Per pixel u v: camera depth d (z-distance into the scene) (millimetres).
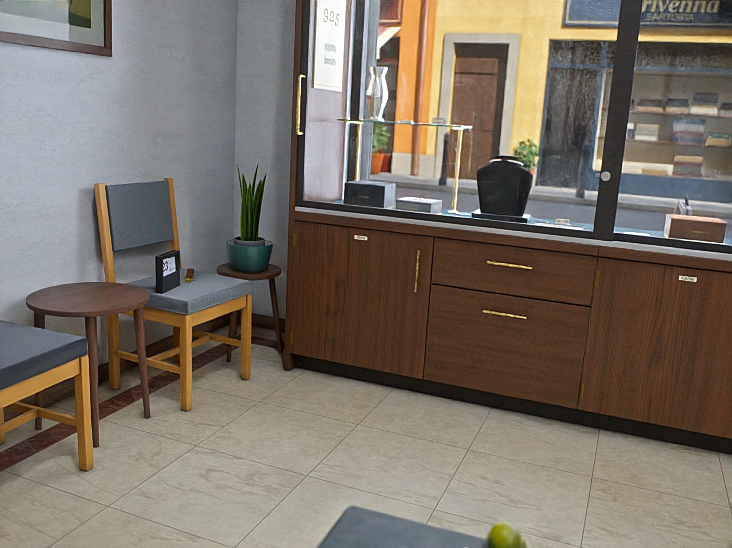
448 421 2741
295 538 1919
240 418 2660
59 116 2534
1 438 2330
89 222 2751
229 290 2825
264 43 3492
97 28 2633
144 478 2183
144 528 1920
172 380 2993
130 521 1948
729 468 2461
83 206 2709
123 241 2802
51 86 2479
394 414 2779
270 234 3686
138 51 2879
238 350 3422
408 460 2405
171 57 3084
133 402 2744
